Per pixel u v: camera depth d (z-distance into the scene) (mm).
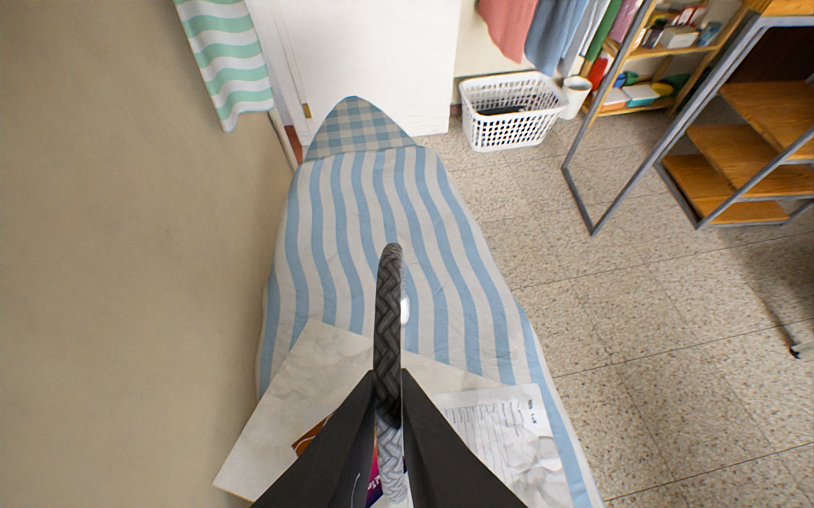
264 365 431
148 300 314
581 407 1225
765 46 2053
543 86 2149
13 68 224
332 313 475
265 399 402
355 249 535
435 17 1521
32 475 193
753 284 1507
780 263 1569
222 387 418
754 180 1382
